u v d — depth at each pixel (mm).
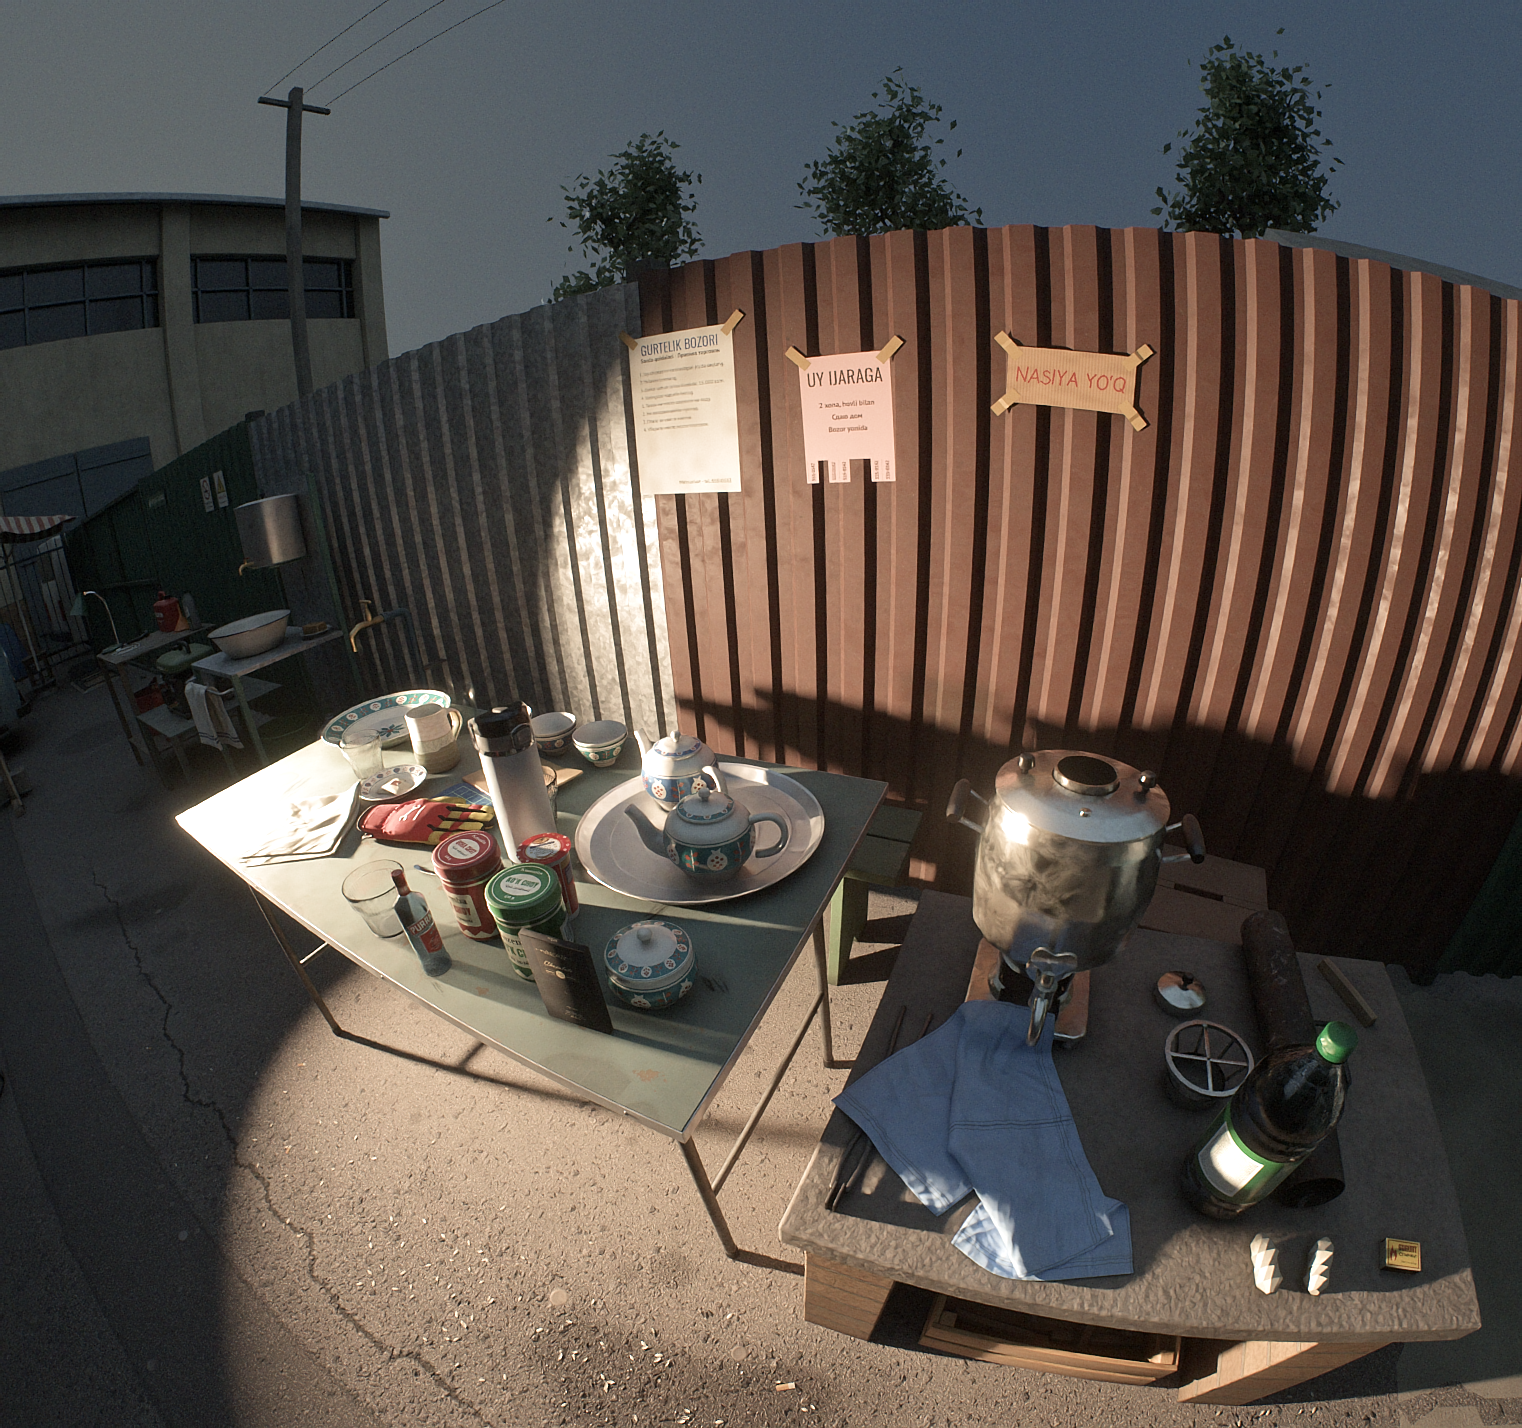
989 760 1522
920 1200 564
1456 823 1003
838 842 934
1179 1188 512
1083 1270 454
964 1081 684
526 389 1644
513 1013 651
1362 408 837
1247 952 774
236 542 2747
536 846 769
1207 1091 560
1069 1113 634
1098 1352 662
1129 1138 587
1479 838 978
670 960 634
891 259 1122
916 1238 524
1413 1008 1117
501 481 1803
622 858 916
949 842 1679
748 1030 633
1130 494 1134
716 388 1407
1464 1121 776
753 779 1106
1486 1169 649
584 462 1650
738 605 1663
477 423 1768
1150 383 1022
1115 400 1062
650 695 1895
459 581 2058
